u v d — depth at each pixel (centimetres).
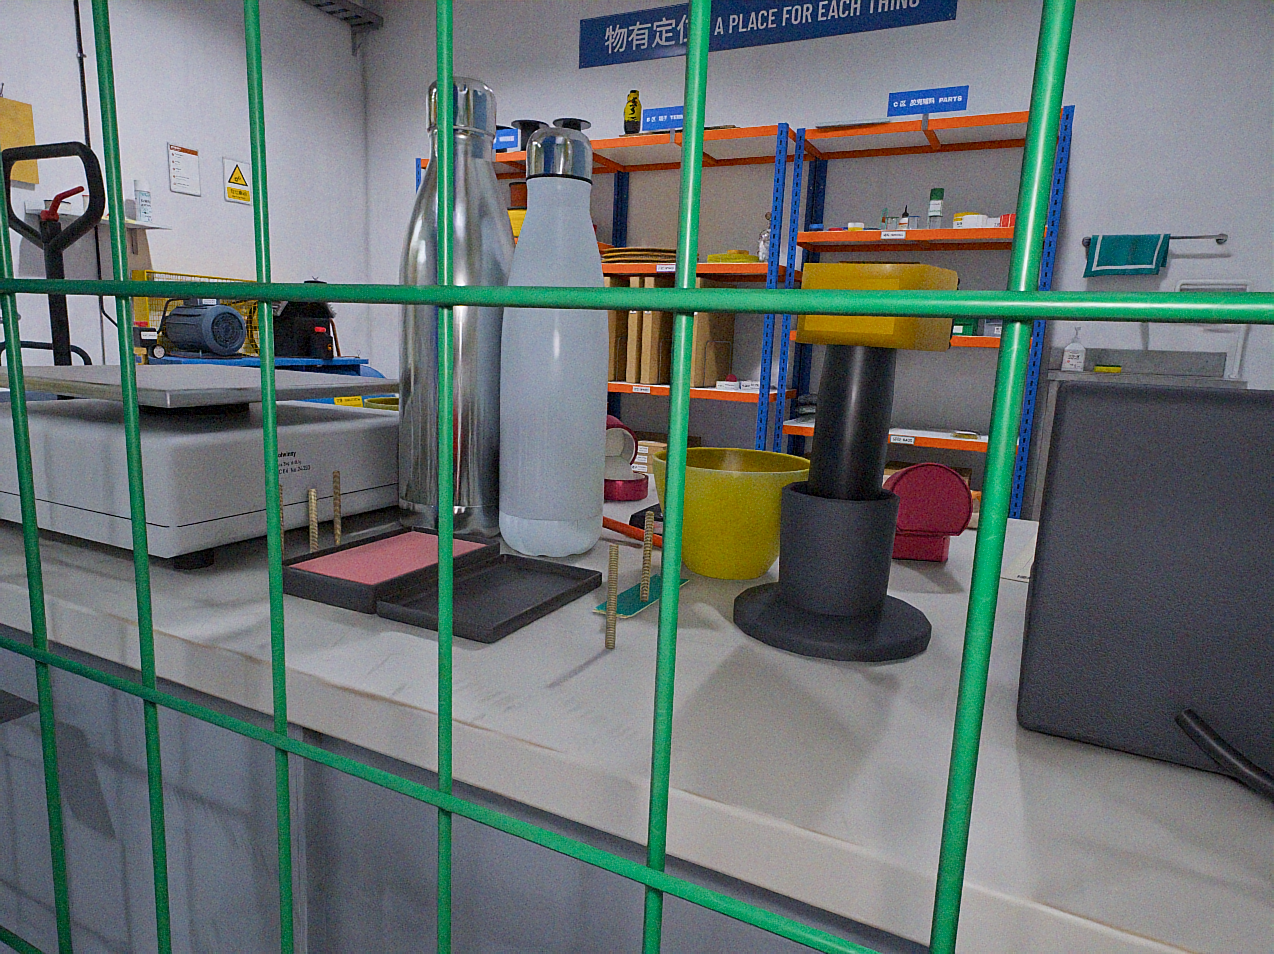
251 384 50.7
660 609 15.2
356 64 499.1
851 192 384.0
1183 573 28.0
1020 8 343.5
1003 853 23.6
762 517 46.5
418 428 53.7
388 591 41.3
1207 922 21.2
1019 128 332.5
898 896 23.3
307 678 33.6
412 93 490.8
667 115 363.1
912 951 26.6
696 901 15.2
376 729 32.1
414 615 39.2
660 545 55.4
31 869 50.5
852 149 377.7
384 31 493.7
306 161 474.5
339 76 488.7
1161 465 28.1
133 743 43.6
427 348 52.5
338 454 54.3
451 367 16.8
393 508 64.8
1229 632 27.5
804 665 36.6
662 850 16.0
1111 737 29.3
